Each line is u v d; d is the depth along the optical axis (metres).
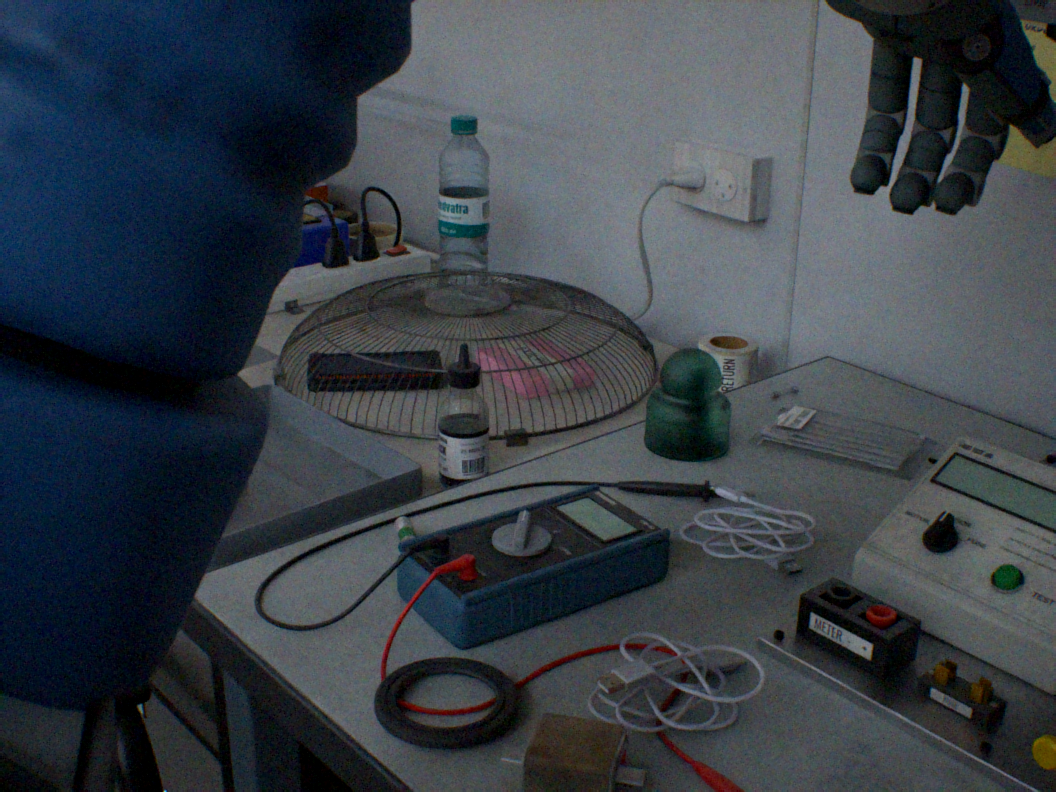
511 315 1.413
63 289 0.229
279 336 1.554
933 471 0.945
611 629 0.900
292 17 0.243
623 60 1.569
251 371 1.451
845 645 0.847
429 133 1.898
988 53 0.777
